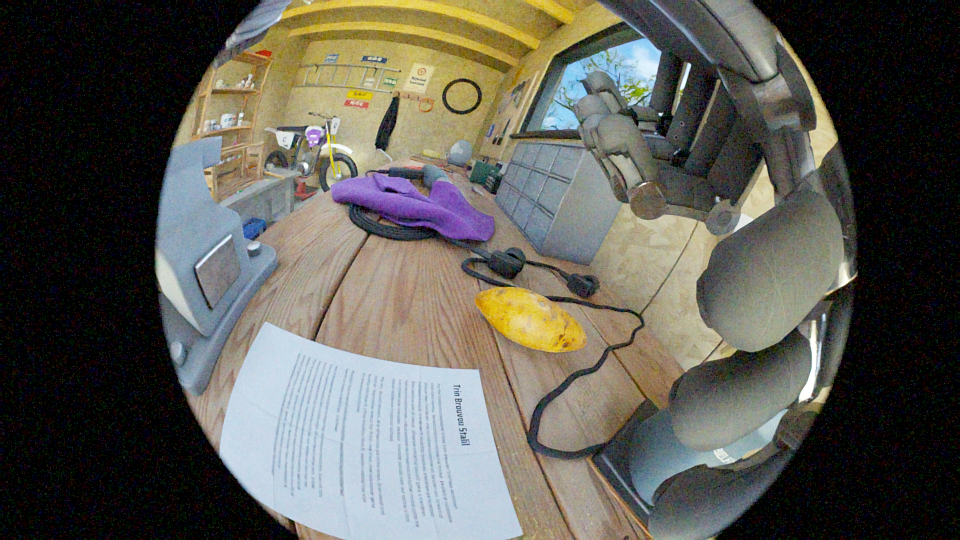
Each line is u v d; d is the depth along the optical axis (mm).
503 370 145
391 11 736
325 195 267
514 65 1682
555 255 422
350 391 78
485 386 126
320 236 179
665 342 264
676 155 65
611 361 193
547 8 627
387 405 84
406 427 77
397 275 192
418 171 537
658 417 87
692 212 51
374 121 2001
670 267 289
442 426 87
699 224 243
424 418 87
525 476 70
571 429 109
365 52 1348
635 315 324
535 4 609
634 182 55
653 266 323
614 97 64
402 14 828
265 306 76
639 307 334
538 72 1010
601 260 450
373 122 2003
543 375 152
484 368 140
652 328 296
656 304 302
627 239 391
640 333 272
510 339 166
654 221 334
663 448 58
